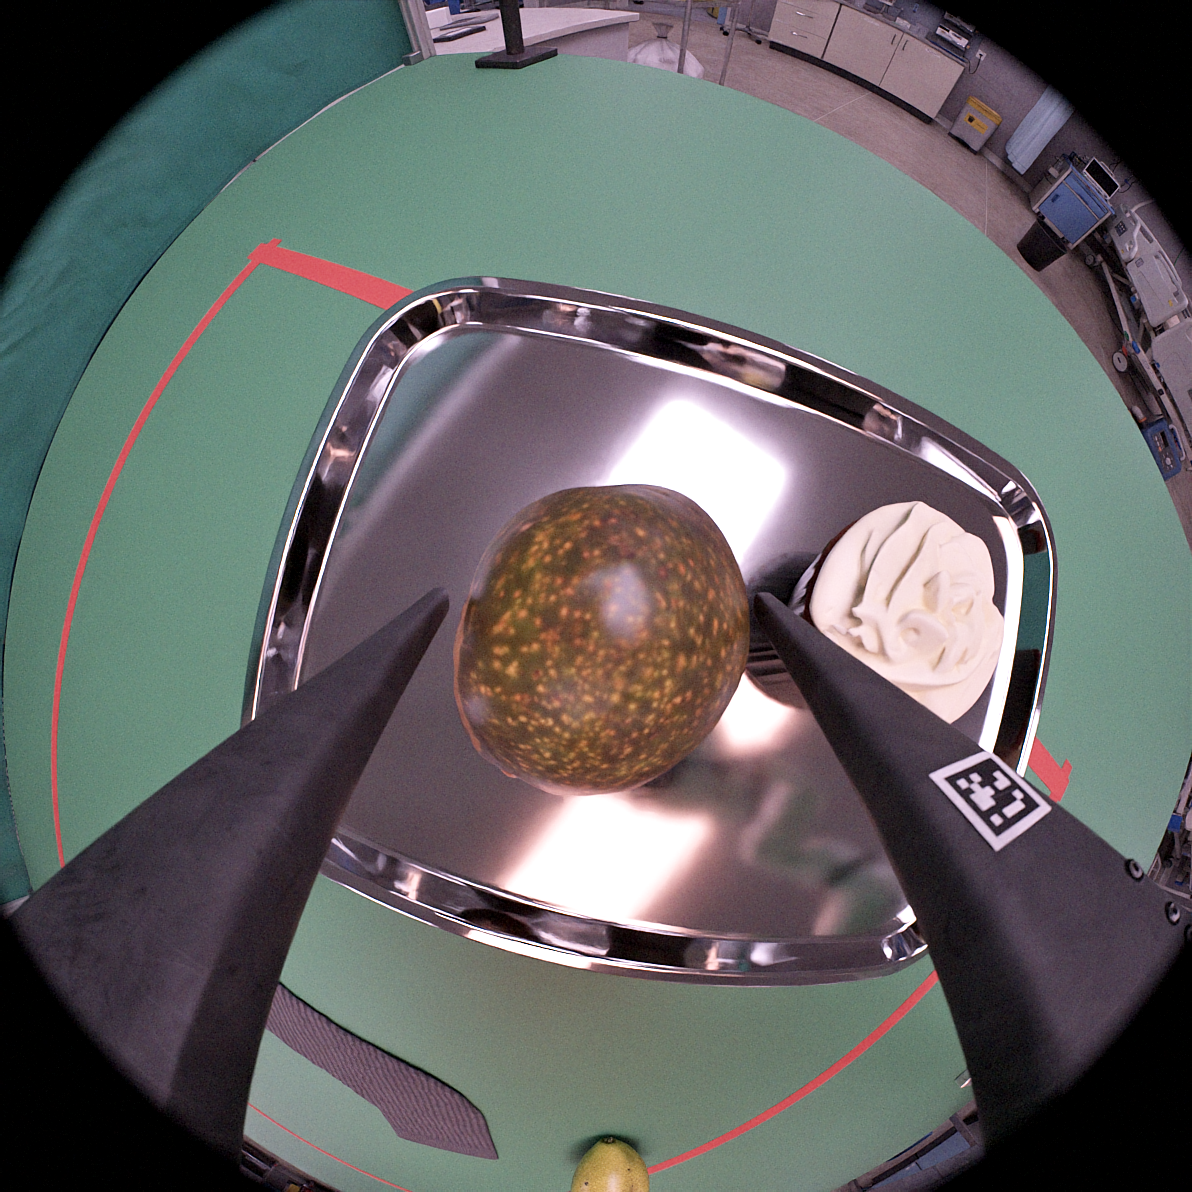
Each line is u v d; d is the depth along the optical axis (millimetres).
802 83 1275
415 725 153
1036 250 1032
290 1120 116
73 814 142
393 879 138
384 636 76
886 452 162
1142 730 150
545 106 185
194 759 151
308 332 167
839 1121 126
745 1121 131
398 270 170
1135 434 170
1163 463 888
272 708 52
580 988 145
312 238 174
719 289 168
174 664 155
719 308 167
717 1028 142
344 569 157
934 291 171
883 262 172
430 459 161
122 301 176
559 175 175
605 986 145
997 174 1280
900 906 146
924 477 161
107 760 149
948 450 151
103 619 156
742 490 160
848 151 184
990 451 145
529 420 162
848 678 66
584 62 195
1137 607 158
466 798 151
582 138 179
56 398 152
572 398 162
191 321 171
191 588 157
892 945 138
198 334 170
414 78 198
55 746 147
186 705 153
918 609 100
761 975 129
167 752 151
